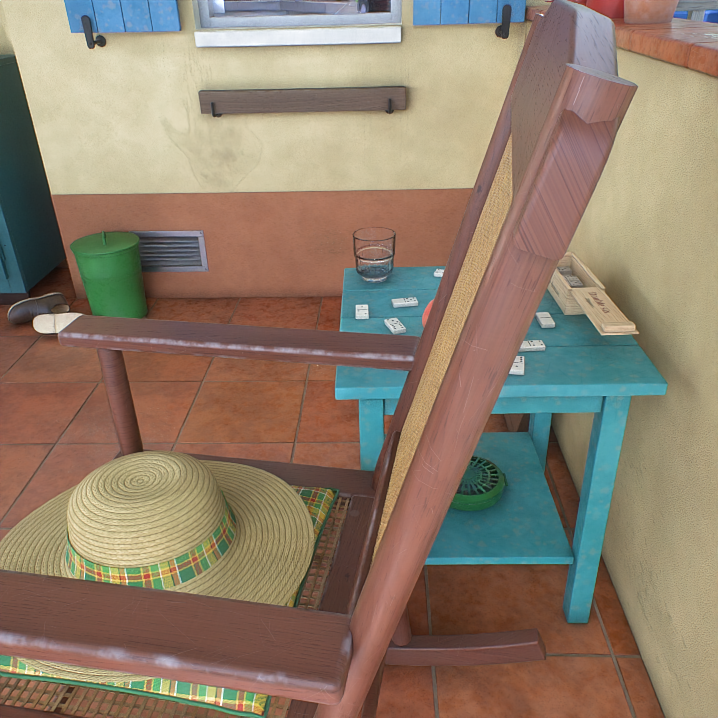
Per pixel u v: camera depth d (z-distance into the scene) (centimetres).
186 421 198.3
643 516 125.0
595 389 103.9
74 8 219.3
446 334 73.7
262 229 261.1
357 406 202.6
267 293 273.9
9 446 189.9
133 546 77.5
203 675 52.2
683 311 107.7
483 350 39.4
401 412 96.8
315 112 240.3
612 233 140.4
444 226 258.2
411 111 239.1
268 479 99.2
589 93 32.0
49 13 228.4
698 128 102.7
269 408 202.9
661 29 125.3
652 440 120.4
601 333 107.7
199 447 186.9
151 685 73.8
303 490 99.5
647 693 120.6
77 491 83.4
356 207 255.8
